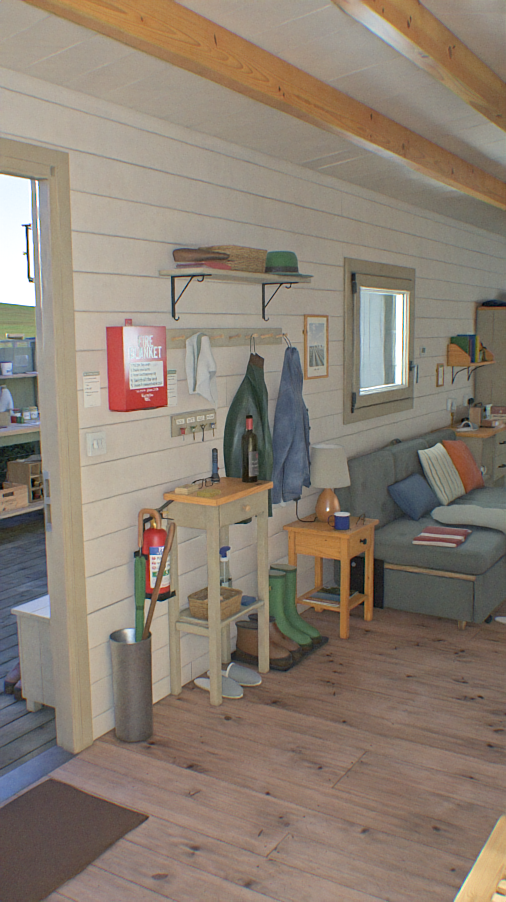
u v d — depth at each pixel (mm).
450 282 6470
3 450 7725
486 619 4448
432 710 3443
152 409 3218
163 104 3141
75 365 2970
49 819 2675
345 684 3709
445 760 3033
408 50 2449
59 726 3144
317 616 4599
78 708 3105
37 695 3411
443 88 3343
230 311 3835
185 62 2417
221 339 3754
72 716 3082
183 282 3511
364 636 4290
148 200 3276
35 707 3460
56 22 2352
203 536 3772
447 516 4833
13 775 2945
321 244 4565
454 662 3935
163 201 3357
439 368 6346
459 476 5581
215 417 3764
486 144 4303
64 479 2963
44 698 3391
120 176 3125
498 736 3206
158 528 3205
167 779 2929
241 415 3905
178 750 3135
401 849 2509
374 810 2720
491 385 7107
